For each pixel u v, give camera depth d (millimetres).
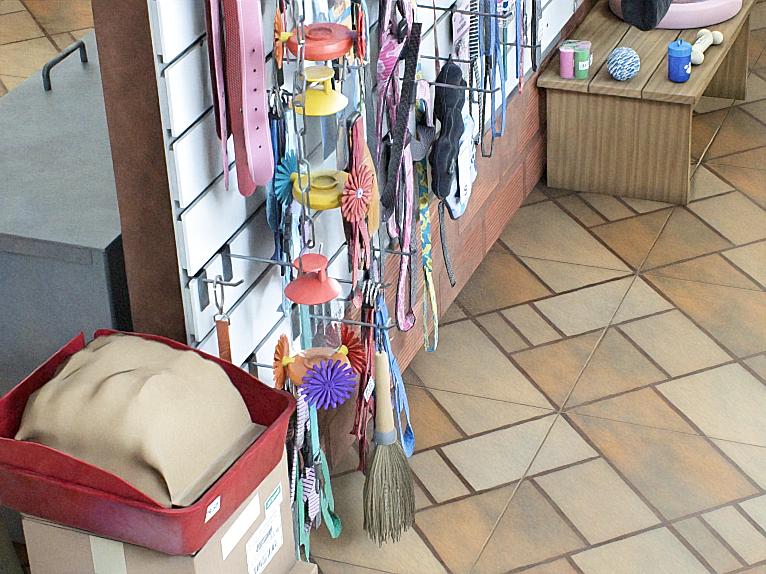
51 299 2704
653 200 3962
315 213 2861
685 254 3760
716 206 3929
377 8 2937
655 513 3034
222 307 2507
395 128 2941
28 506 2394
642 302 3607
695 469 3132
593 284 3675
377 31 2951
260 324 2696
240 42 2337
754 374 3371
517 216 3934
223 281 2483
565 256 3777
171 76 2334
